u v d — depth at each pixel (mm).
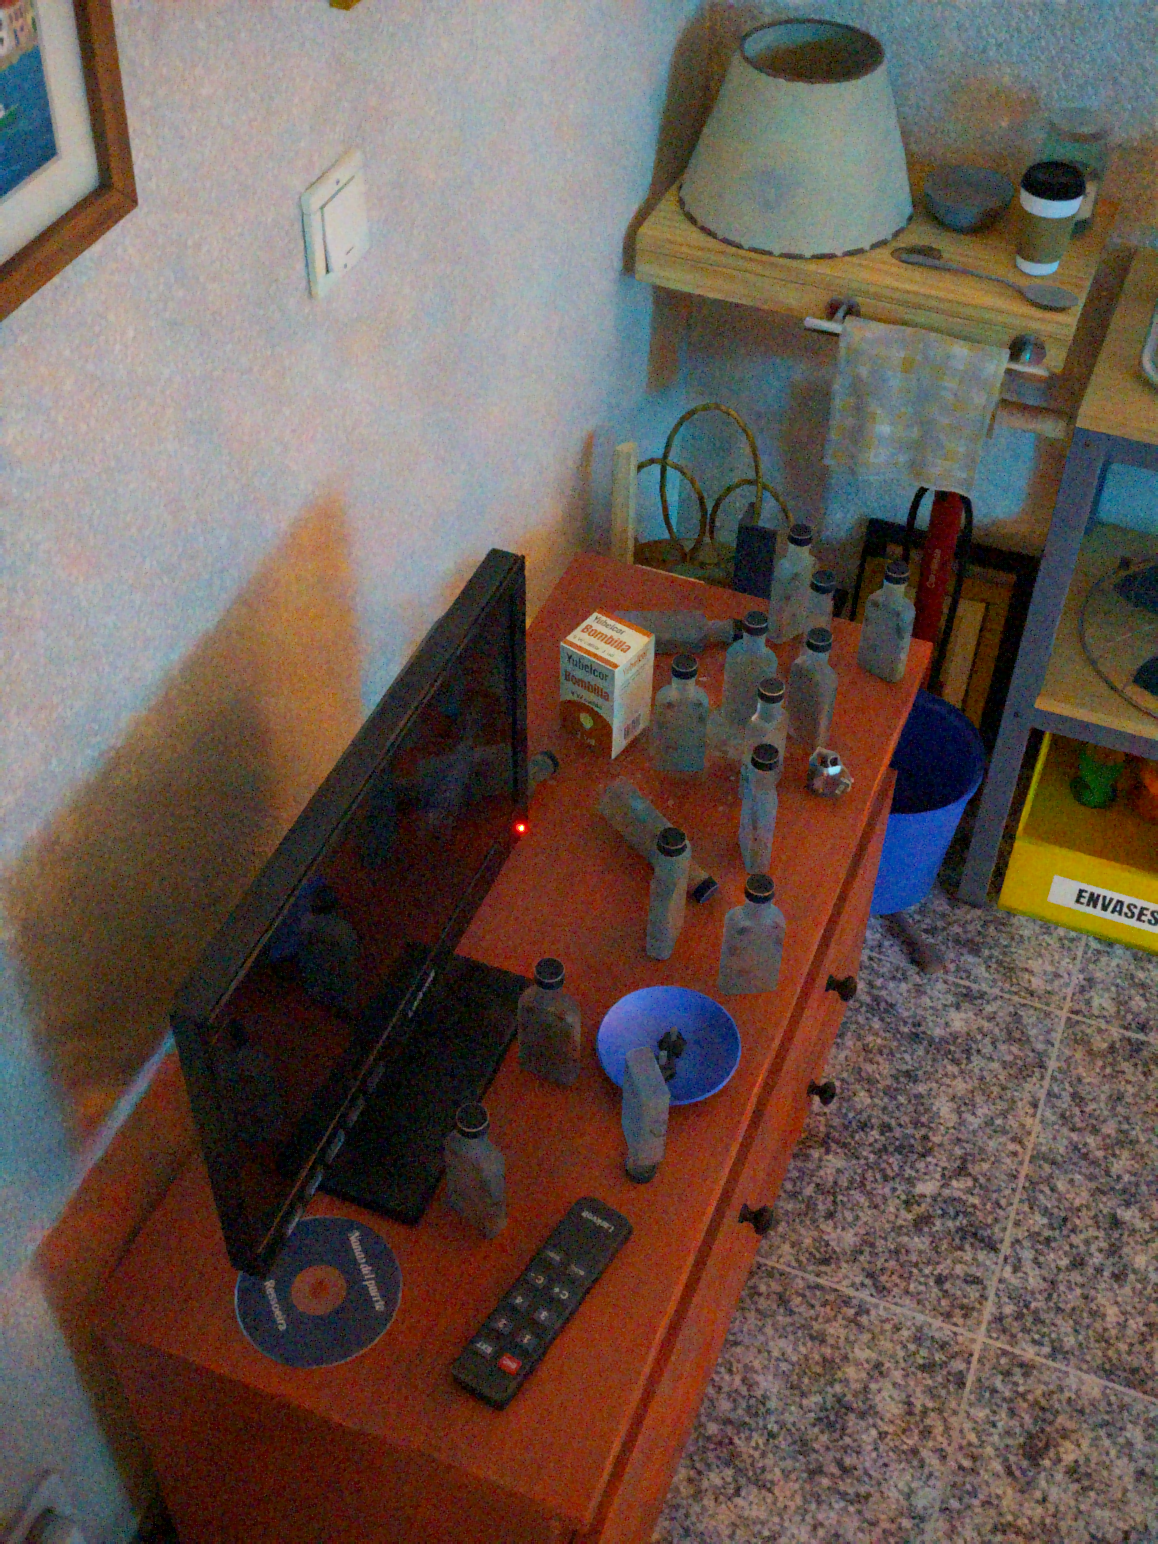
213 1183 1146
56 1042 1284
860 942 2074
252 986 1063
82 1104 1348
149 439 1177
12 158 952
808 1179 2050
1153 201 2014
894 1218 2017
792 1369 1889
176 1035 1033
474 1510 1272
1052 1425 1850
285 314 1305
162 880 1370
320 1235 1321
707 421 2444
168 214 1125
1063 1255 1987
